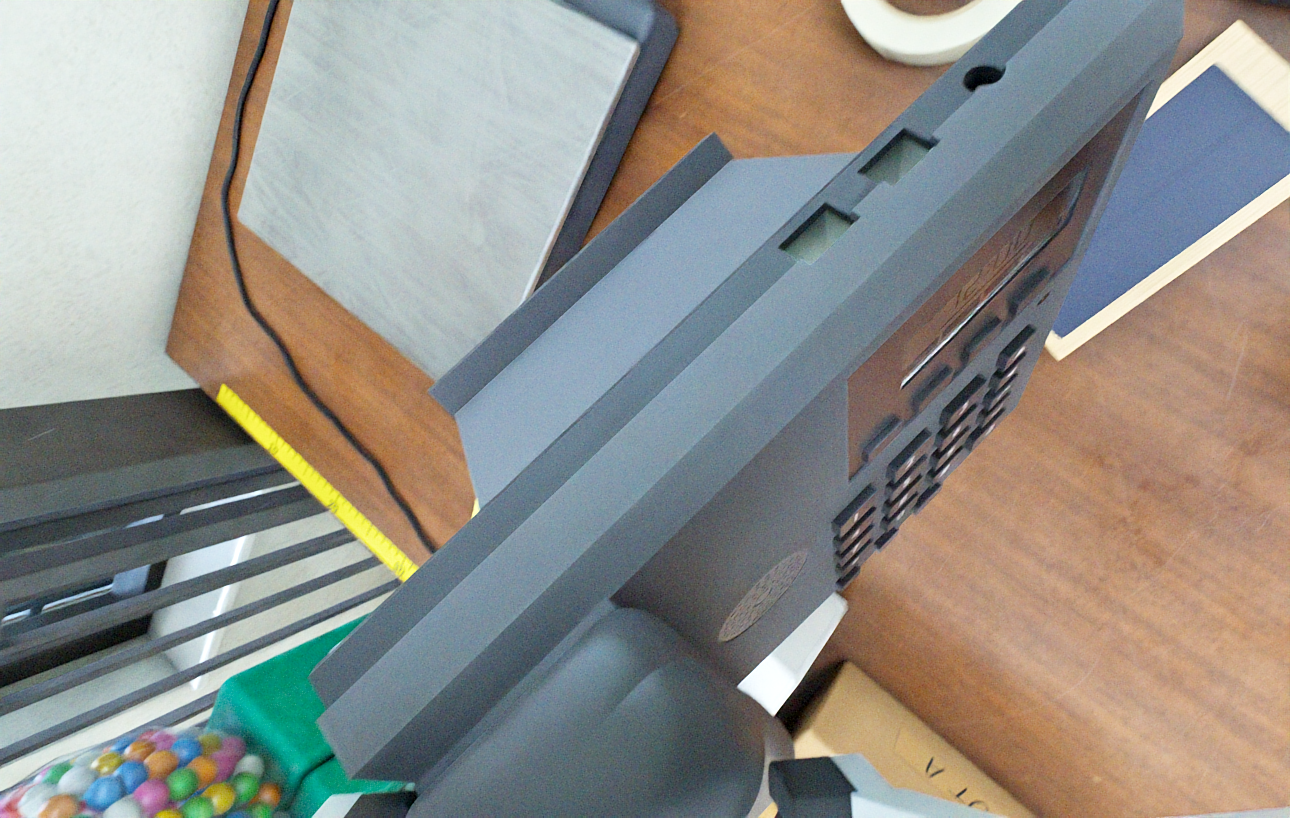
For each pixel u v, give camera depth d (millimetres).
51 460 676
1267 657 408
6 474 641
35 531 749
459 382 228
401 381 690
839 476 165
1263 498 399
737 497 129
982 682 482
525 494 125
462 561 123
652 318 205
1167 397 413
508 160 524
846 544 204
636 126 541
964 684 488
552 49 495
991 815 95
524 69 507
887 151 136
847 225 133
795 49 480
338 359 727
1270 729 413
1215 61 367
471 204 545
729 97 505
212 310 810
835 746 435
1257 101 362
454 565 123
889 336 129
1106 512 435
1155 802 445
